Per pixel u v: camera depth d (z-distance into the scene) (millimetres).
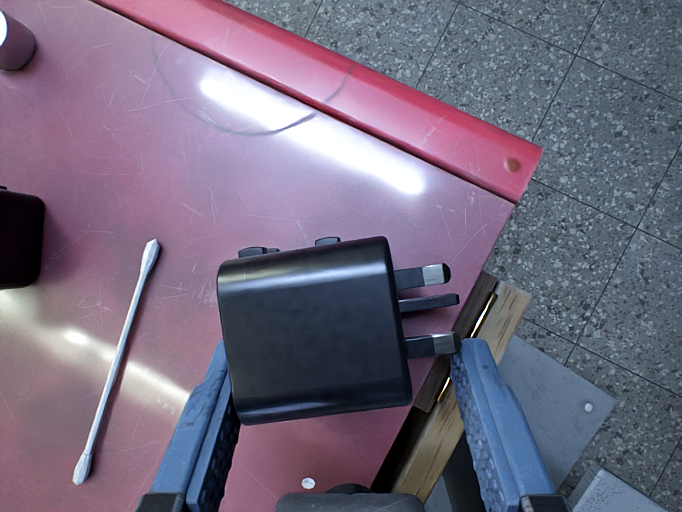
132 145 203
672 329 986
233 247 199
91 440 199
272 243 197
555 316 1007
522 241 1014
